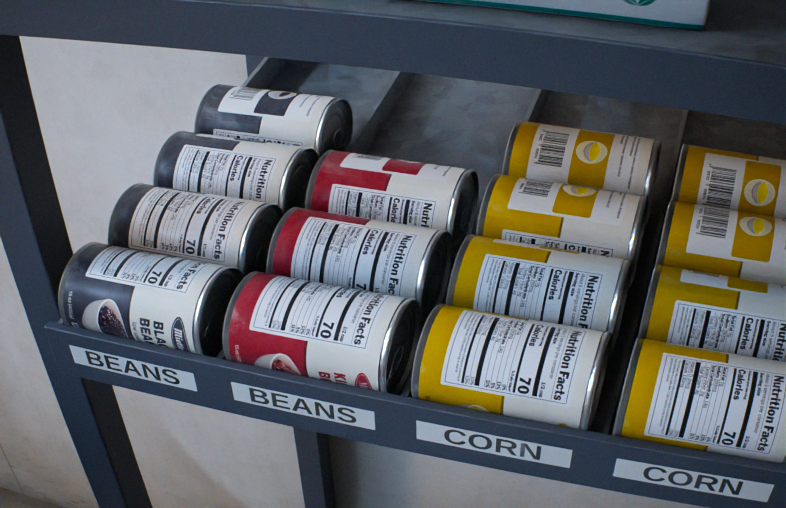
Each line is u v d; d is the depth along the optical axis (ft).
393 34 1.666
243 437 5.102
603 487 2.205
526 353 2.139
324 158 2.650
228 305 2.303
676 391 2.050
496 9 1.691
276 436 5.010
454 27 1.624
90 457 2.927
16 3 1.855
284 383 2.299
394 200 2.557
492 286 2.320
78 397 2.739
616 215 2.431
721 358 2.093
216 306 2.409
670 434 2.071
